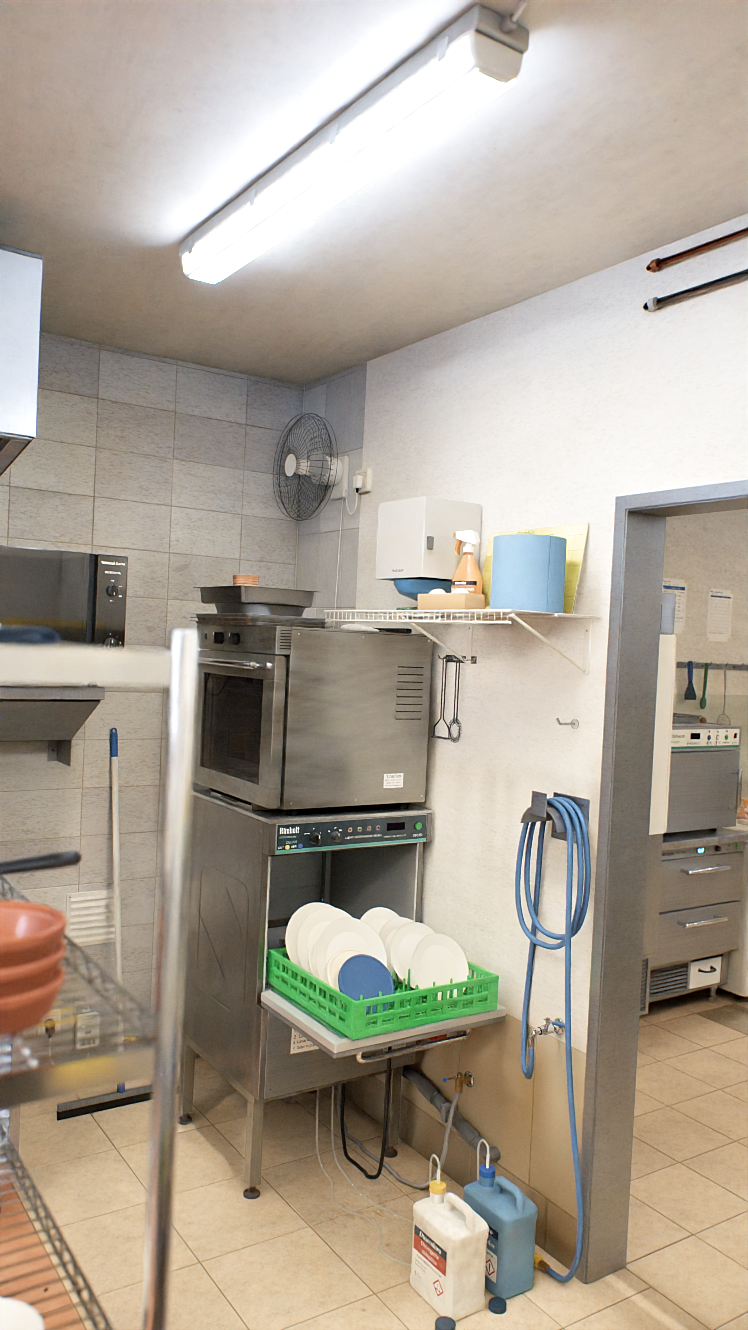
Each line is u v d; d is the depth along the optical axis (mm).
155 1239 909
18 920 1018
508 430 3033
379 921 3206
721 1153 3417
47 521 3569
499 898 3011
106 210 2488
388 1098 3079
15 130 2108
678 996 4982
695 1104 3783
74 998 1014
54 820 3631
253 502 4014
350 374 3813
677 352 2500
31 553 3003
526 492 2958
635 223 2419
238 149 2145
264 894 2982
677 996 4981
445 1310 2501
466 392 3211
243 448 3979
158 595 3811
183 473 3844
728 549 5671
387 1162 3253
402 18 1670
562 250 2602
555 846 2817
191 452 3858
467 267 2749
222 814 3214
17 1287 2552
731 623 5716
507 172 2191
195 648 904
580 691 2751
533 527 2928
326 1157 3267
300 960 2936
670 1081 3978
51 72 1882
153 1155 908
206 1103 3605
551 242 2555
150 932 3855
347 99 1927
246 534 4004
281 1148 3311
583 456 2765
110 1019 3782
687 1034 4483
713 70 1776
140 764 3802
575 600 2727
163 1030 904
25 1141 3279
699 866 4671
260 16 1683
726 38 1683
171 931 902
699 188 2224
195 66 1840
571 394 2811
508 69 1668
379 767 3158
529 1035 2729
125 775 3771
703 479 2423
